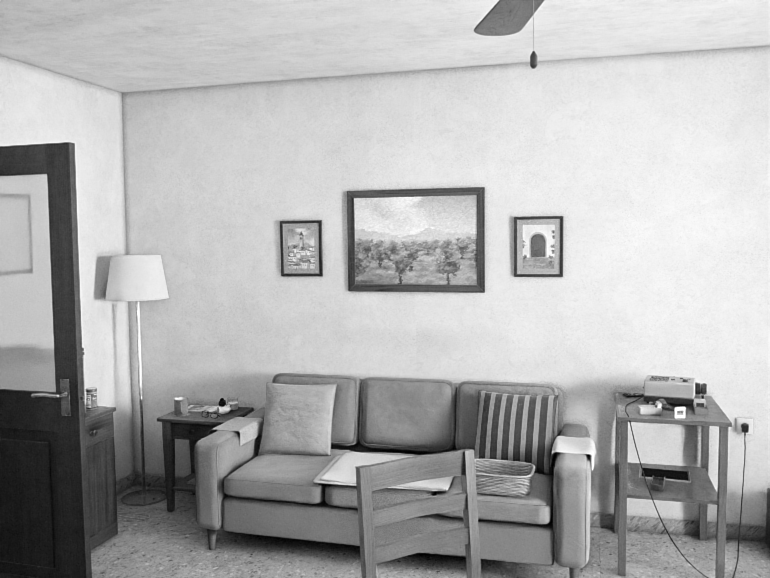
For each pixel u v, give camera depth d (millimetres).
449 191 4244
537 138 4110
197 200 4705
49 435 3041
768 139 3795
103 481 4006
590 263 4078
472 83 4187
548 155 4100
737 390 3917
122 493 4799
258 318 4645
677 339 3982
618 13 3205
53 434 3035
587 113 4029
